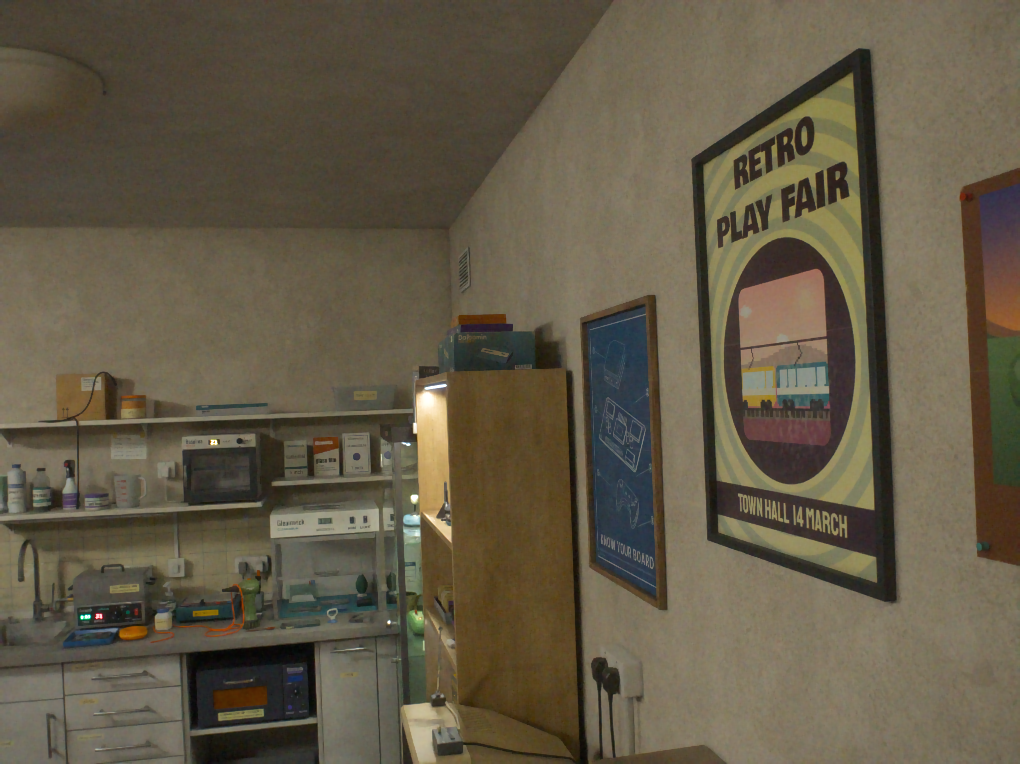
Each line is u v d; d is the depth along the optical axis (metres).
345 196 3.324
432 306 3.997
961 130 0.810
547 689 2.069
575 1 1.739
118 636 3.226
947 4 0.819
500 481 2.058
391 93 2.228
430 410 2.720
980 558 0.803
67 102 1.944
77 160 2.688
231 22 1.769
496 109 2.385
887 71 0.913
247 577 3.569
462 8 1.753
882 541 0.925
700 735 1.438
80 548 3.619
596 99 1.871
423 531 2.703
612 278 1.808
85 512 3.388
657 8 1.522
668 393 1.535
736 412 1.279
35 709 3.044
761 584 1.222
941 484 0.854
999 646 0.781
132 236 3.712
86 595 3.316
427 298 3.993
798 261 1.098
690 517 1.457
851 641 1.011
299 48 1.918
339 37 1.869
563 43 1.949
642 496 1.670
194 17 1.737
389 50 1.951
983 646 0.801
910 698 0.907
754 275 1.212
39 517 3.349
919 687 0.892
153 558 3.684
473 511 2.042
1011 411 0.759
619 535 1.808
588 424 1.976
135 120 2.343
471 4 1.736
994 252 0.772
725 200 1.291
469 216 3.475
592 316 1.899
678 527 1.508
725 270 1.299
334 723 3.280
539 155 2.363
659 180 1.543
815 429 1.072
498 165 2.896
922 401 0.879
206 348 3.768
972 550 0.814
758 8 1.176
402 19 1.793
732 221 1.271
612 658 1.753
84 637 3.176
